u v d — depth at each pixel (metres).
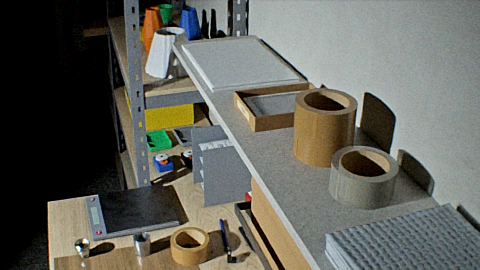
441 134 0.720
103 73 3.596
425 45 0.725
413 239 0.620
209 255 1.325
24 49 3.317
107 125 3.792
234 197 1.529
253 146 0.895
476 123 0.638
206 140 1.564
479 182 0.645
